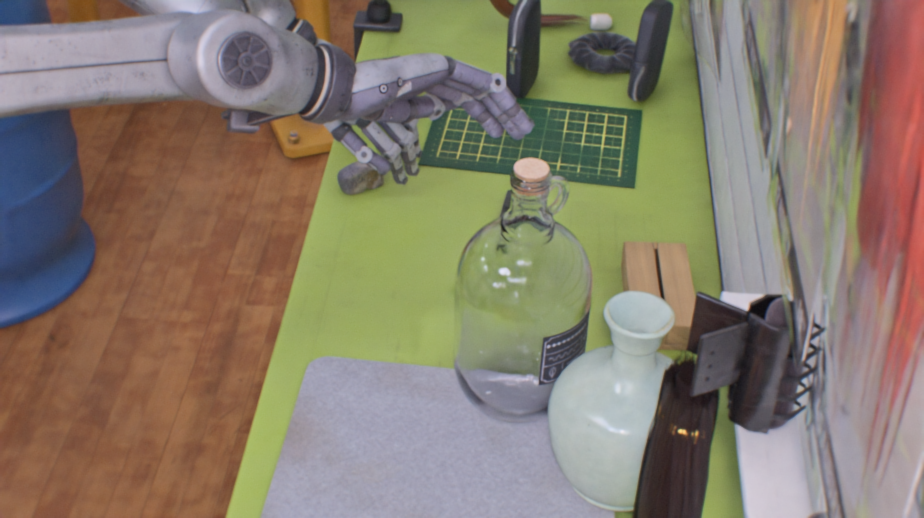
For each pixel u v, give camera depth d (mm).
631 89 1727
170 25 1044
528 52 1718
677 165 1653
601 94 1781
